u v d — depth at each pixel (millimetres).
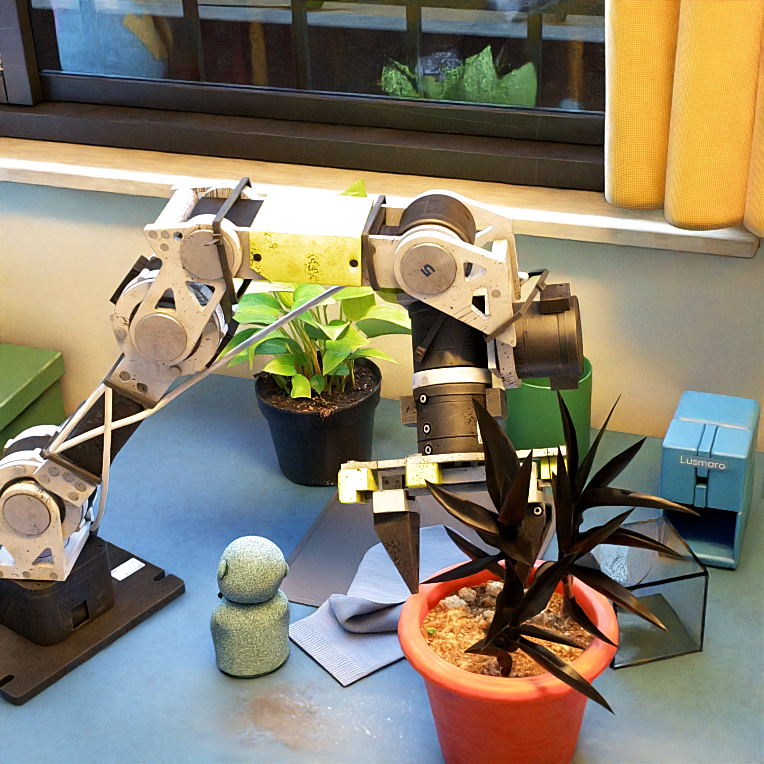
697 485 1197
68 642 1165
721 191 1160
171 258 988
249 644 1115
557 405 1316
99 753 1068
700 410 1234
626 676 1117
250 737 1075
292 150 1478
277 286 1285
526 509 1001
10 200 1573
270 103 1509
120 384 1056
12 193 1568
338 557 1263
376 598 1190
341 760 1051
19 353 1624
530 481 992
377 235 976
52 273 1601
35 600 1139
